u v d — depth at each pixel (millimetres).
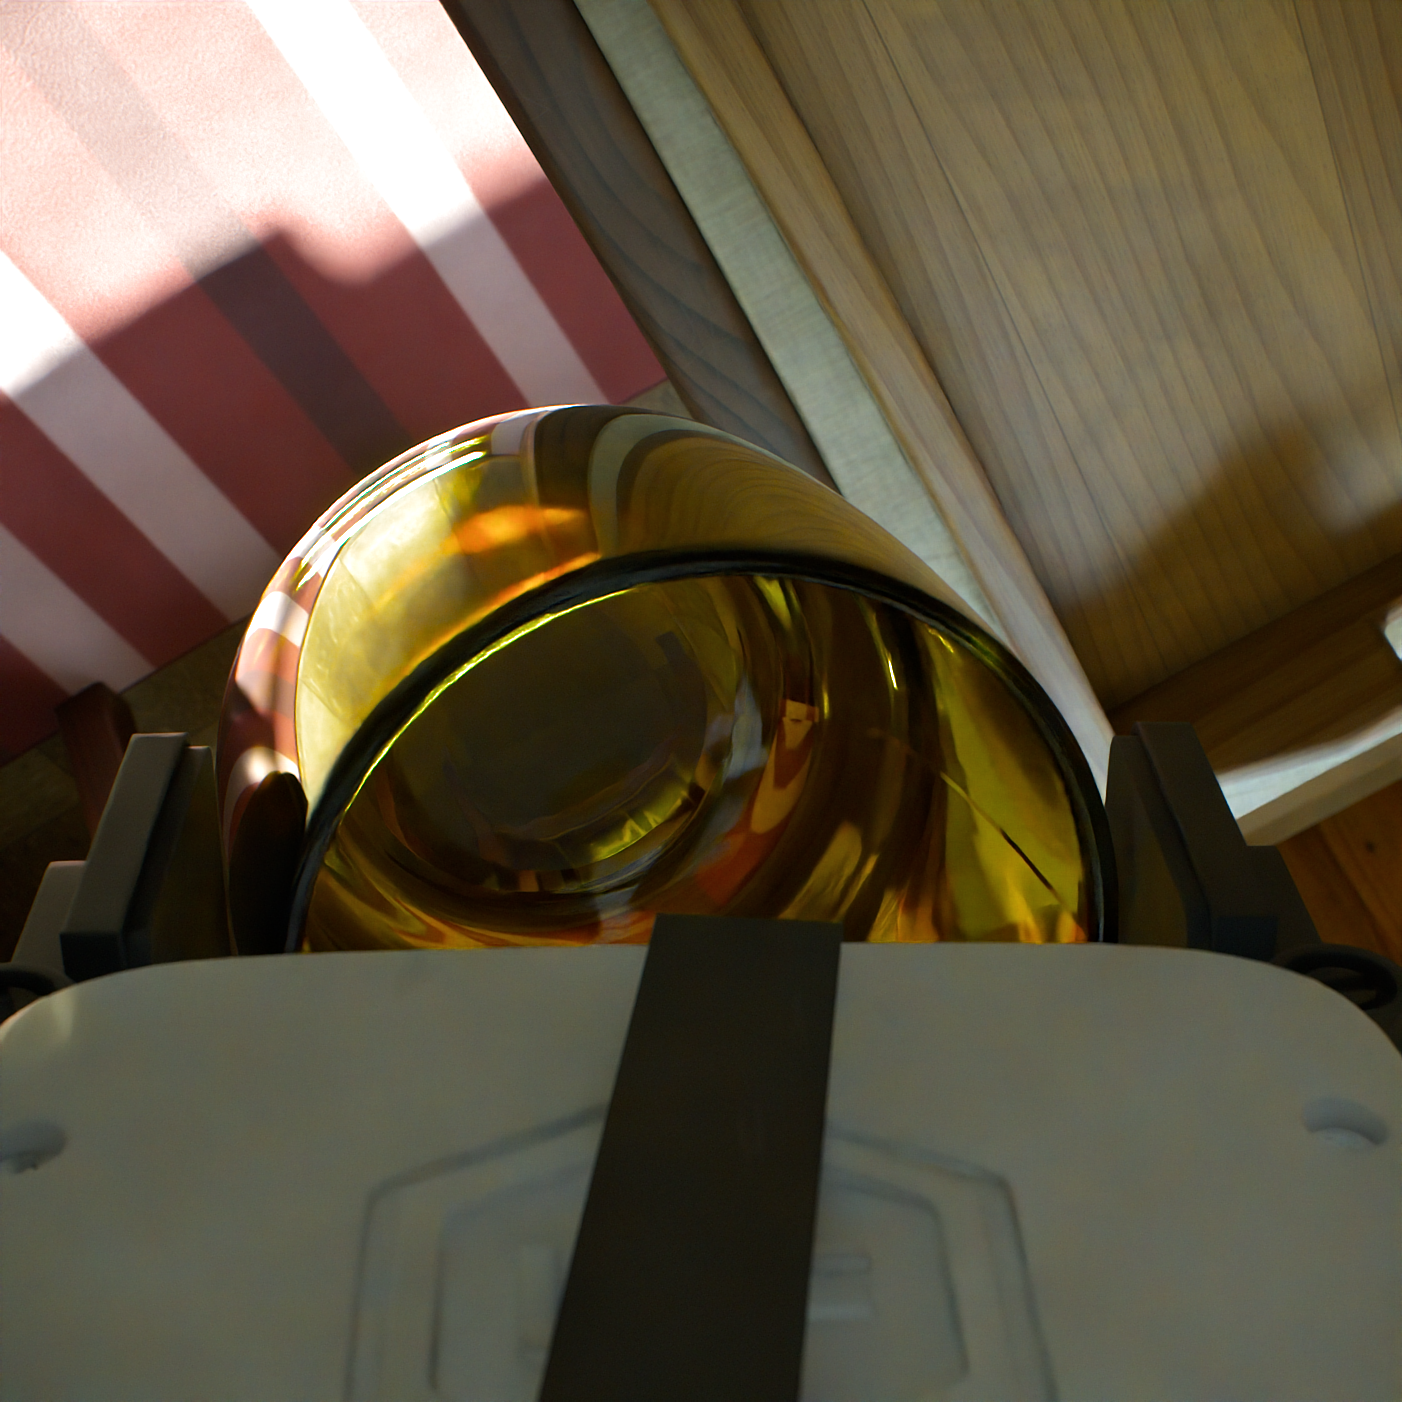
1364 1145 163
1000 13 399
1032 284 464
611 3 377
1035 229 451
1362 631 599
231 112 1429
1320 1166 158
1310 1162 158
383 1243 147
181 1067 161
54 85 1351
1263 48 430
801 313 460
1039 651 531
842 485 510
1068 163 438
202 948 227
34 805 1926
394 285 1615
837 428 493
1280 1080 165
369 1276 144
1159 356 499
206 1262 144
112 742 1803
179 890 215
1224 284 486
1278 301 498
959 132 421
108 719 1812
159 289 1528
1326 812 2426
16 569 1687
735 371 466
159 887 207
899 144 418
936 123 417
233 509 1734
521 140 1550
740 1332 131
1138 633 587
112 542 1708
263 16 1376
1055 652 534
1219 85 435
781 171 380
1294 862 2429
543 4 371
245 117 1437
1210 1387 138
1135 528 549
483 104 1510
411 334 1661
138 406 1608
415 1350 137
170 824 216
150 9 1335
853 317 417
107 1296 142
